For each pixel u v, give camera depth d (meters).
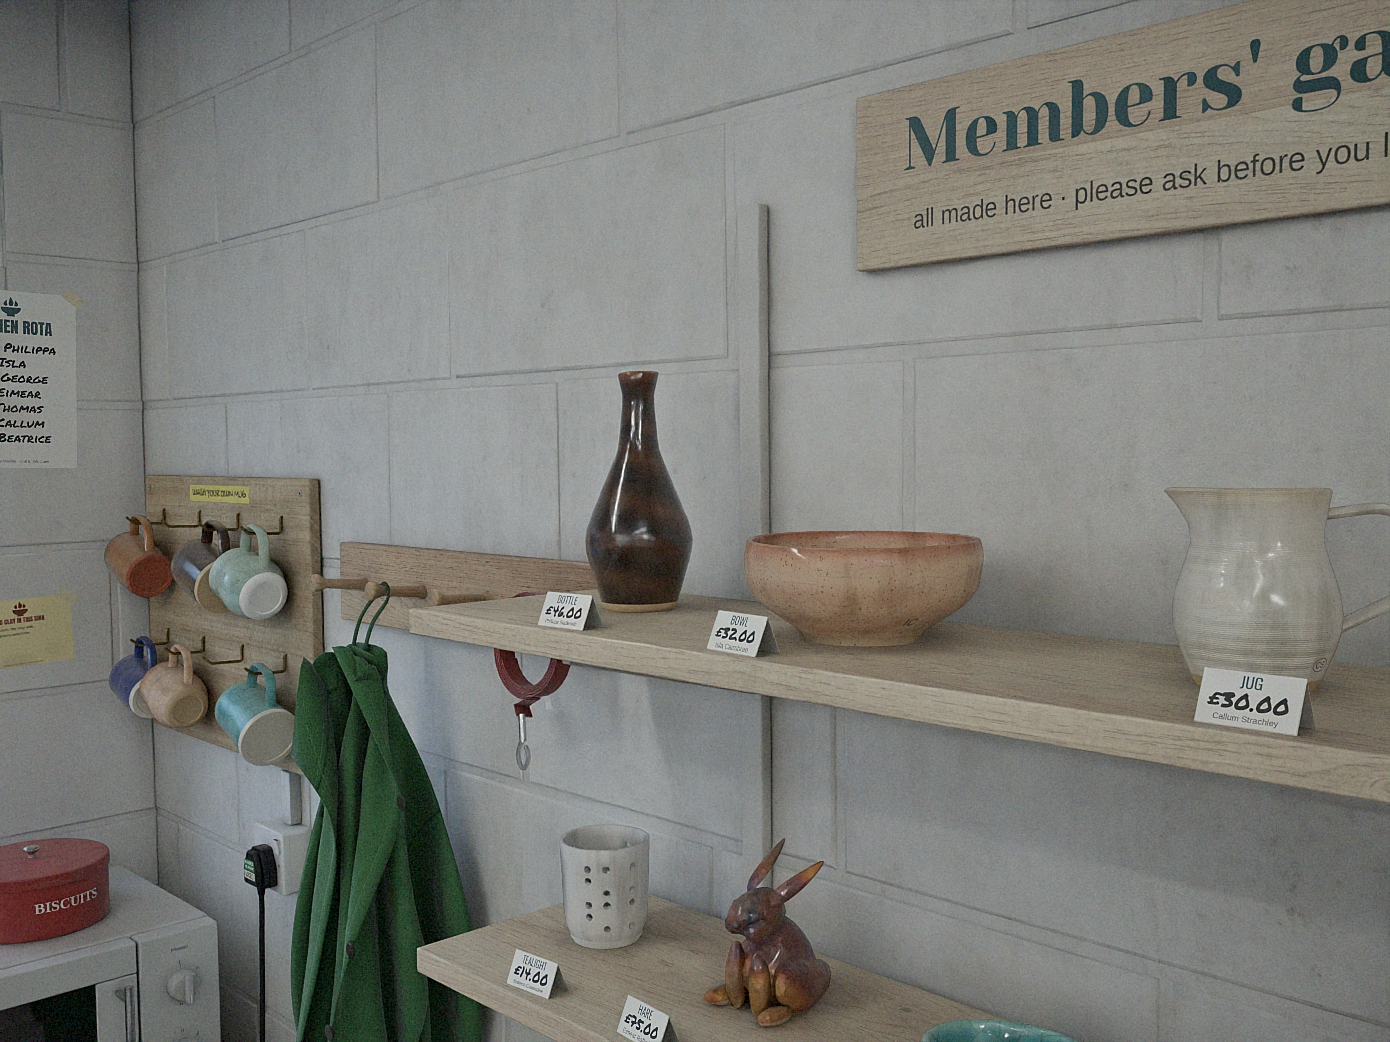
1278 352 0.860
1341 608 0.727
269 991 1.951
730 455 1.221
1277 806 0.876
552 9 1.375
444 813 1.595
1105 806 0.965
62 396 2.089
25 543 2.060
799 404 1.159
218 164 1.948
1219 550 0.730
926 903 1.089
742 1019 1.017
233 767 2.002
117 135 2.135
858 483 1.116
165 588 2.065
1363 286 0.822
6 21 2.015
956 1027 0.923
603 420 1.348
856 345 1.110
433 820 1.525
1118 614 0.950
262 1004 1.824
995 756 1.031
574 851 1.155
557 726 1.426
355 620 1.682
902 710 0.774
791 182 1.153
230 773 2.011
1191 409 0.904
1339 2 0.812
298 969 1.533
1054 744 0.703
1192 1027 0.926
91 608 2.133
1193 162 0.882
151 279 2.132
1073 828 0.985
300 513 1.776
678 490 1.273
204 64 1.958
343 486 1.728
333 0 1.687
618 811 1.365
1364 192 0.807
